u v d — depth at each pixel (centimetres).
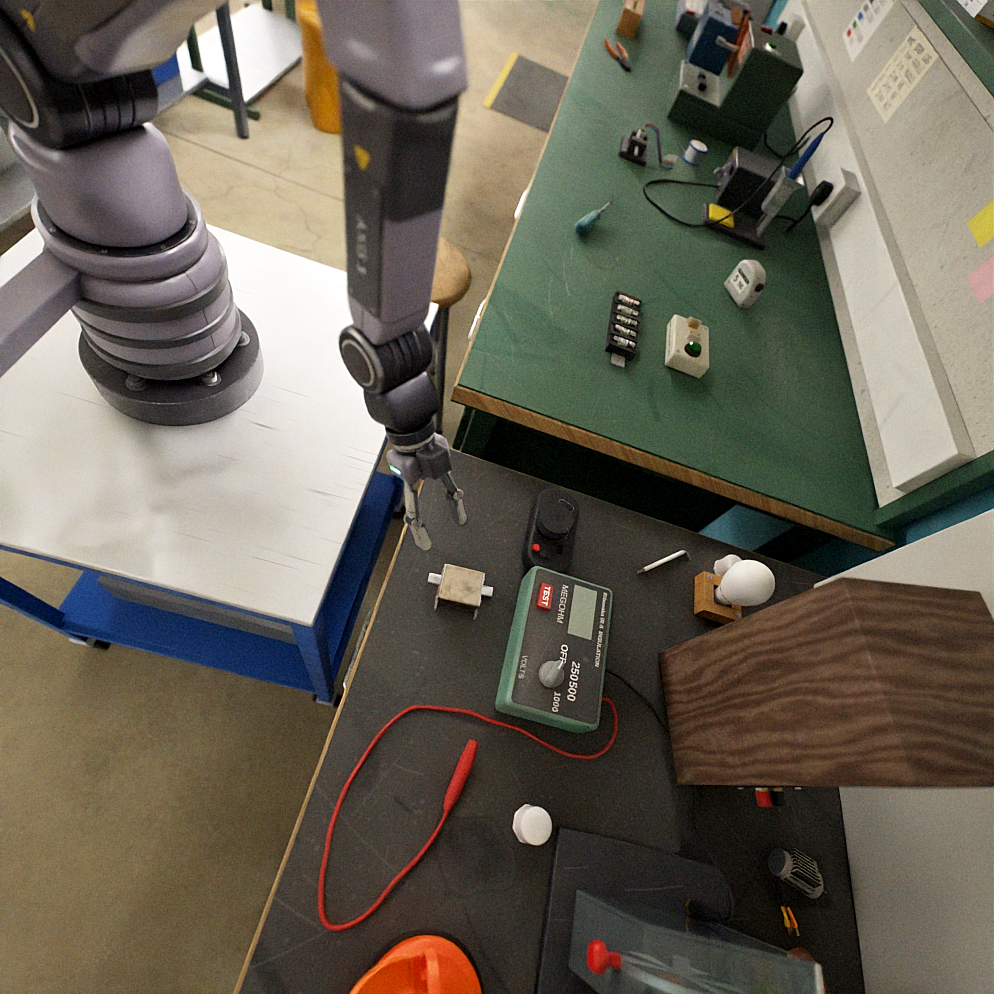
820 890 54.5
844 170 112.7
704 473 77.4
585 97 131.6
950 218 88.2
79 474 57.7
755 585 62.5
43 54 34.3
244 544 58.9
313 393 71.4
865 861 57.4
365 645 57.1
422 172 28.3
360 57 23.4
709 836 56.7
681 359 84.9
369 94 24.7
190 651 102.8
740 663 49.9
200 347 58.1
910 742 34.5
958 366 77.4
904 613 40.1
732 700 50.3
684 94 133.9
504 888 49.4
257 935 43.5
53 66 34.6
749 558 77.8
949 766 34.4
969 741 35.8
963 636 40.5
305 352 74.5
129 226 45.7
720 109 134.9
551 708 53.7
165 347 55.1
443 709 55.6
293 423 68.3
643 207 111.5
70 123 38.3
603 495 100.4
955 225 86.6
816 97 144.5
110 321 51.5
